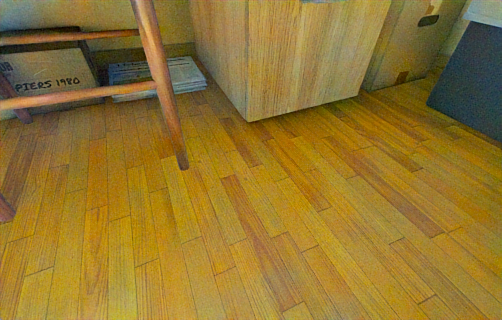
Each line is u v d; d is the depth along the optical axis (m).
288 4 0.572
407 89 0.958
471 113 0.758
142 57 1.076
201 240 0.481
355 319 0.392
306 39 0.644
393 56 0.872
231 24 0.648
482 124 0.742
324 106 0.867
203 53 0.995
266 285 0.423
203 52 0.991
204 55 0.989
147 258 0.456
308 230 0.501
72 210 0.534
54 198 0.557
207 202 0.549
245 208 0.538
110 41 1.011
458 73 0.761
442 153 0.684
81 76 0.783
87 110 0.823
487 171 0.636
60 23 0.925
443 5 0.824
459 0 0.839
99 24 0.967
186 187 0.581
